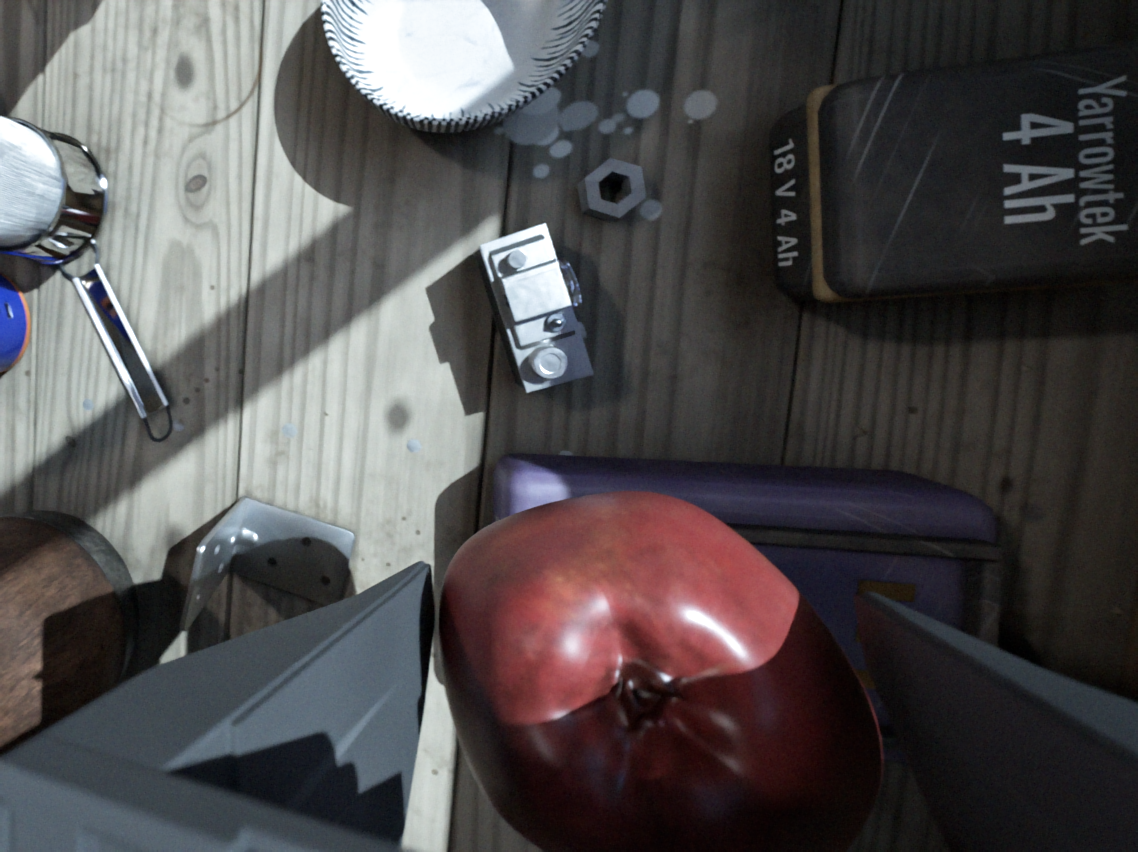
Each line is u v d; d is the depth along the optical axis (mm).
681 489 204
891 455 223
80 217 274
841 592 193
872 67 217
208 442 286
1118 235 164
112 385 295
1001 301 212
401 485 265
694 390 237
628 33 234
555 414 249
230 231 276
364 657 85
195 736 56
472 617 94
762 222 228
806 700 74
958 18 210
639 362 241
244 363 280
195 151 278
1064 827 52
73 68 290
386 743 88
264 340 276
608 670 82
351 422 269
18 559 238
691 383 237
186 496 290
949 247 173
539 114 243
